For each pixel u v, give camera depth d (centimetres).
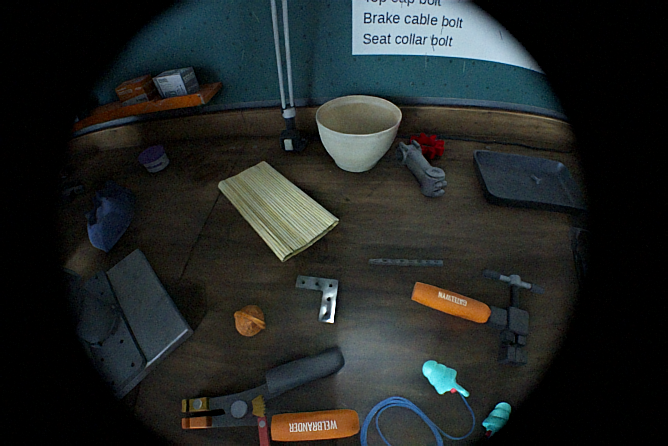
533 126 50.7
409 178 46.6
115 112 46.6
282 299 32.6
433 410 23.0
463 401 23.1
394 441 21.5
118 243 41.1
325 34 42.3
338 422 21.5
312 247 37.7
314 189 46.4
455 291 31.4
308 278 33.8
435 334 28.1
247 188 46.7
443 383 22.5
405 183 45.7
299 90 51.5
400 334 28.5
